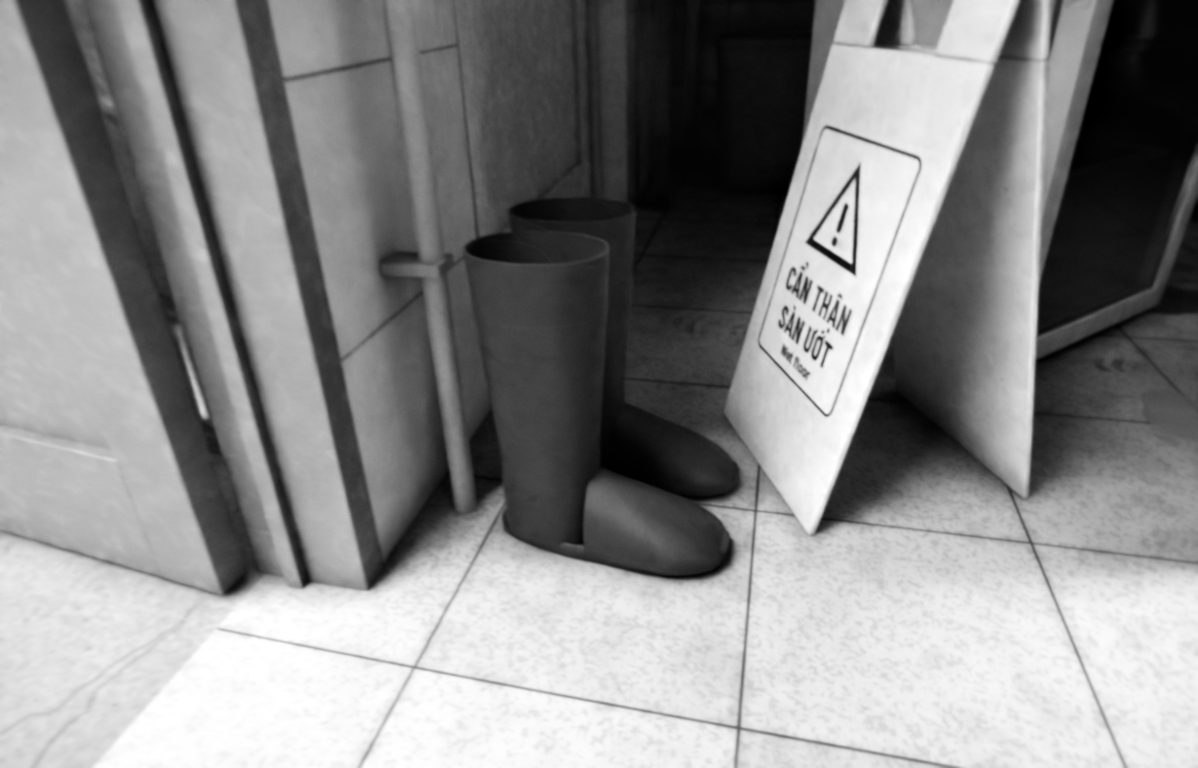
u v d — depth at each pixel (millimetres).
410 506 875
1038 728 613
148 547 783
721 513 879
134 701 669
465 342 996
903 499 889
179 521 739
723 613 740
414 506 885
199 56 551
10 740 638
